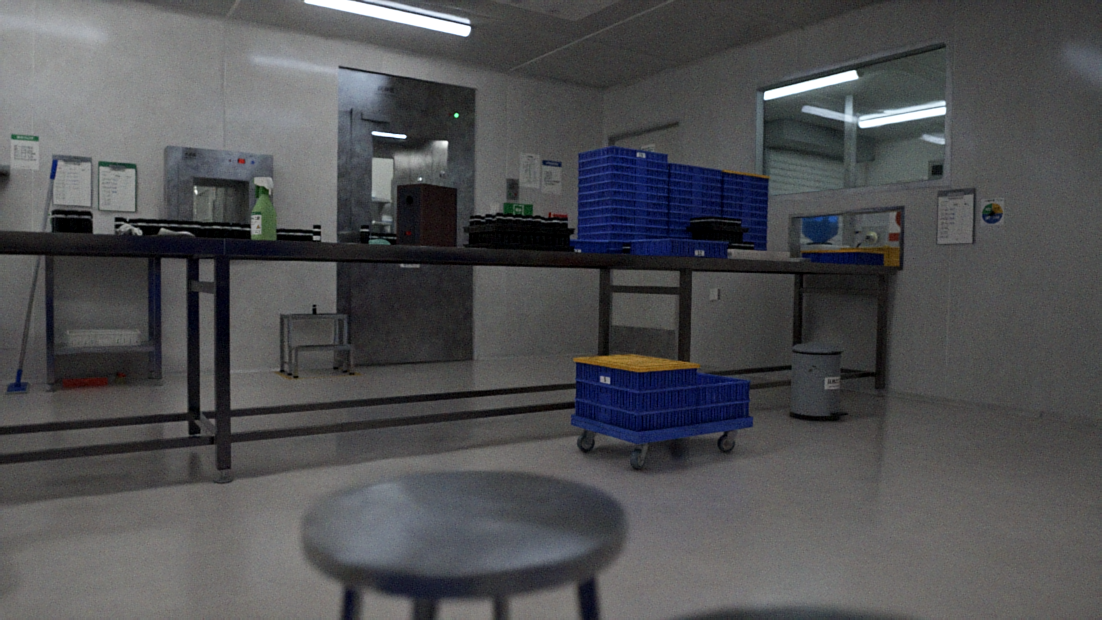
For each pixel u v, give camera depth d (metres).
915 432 3.490
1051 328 3.881
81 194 4.686
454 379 5.131
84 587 1.600
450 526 0.644
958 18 4.262
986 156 4.151
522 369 5.764
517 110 6.514
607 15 5.040
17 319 4.529
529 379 5.194
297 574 1.717
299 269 5.514
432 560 0.566
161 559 1.780
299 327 5.533
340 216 5.716
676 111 6.244
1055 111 3.844
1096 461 2.913
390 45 5.756
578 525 0.652
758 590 1.671
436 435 3.292
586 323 7.038
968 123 4.232
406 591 0.551
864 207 4.803
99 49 4.713
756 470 2.755
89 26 4.673
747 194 4.446
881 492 2.471
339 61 5.611
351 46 5.658
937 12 4.367
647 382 2.722
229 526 2.034
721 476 2.665
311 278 5.568
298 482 2.493
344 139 5.706
